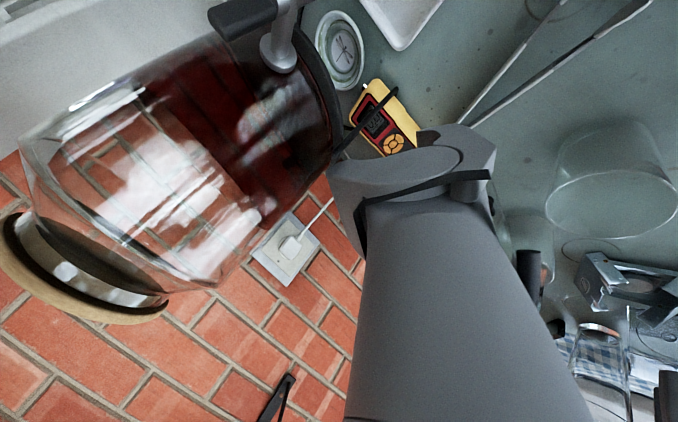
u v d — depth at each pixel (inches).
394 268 2.57
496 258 2.31
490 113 8.22
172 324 11.97
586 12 5.31
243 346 13.53
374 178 3.96
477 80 8.38
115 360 10.53
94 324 10.40
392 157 4.51
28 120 6.41
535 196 10.08
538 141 8.43
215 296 13.26
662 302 8.71
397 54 9.69
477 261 2.20
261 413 13.51
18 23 4.59
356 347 2.42
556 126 7.67
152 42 8.11
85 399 9.76
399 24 8.63
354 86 12.53
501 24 6.74
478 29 7.23
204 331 12.62
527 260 2.75
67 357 9.65
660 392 7.34
